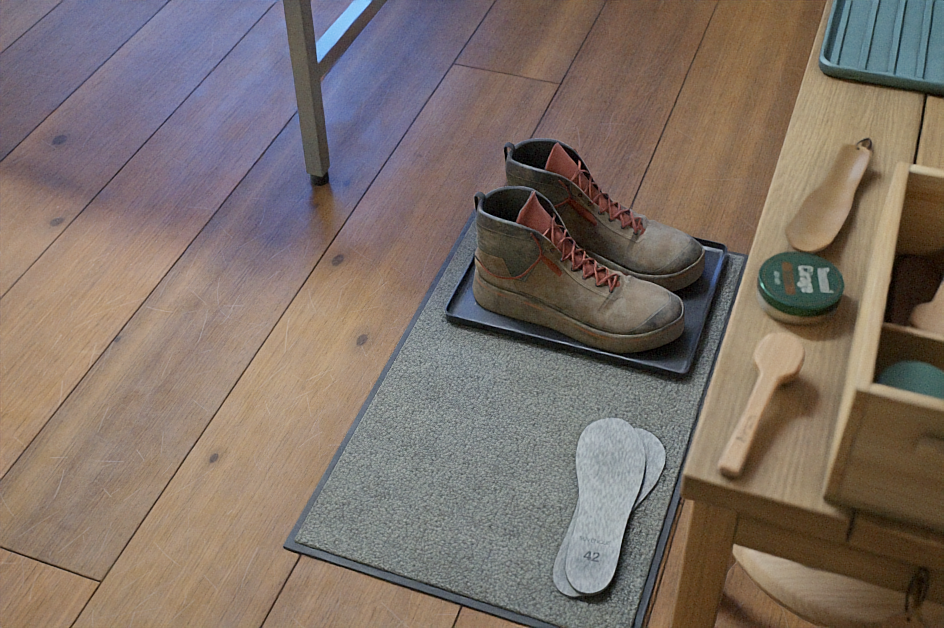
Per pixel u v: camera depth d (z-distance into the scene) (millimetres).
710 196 1898
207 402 1613
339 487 1495
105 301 1761
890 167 1200
